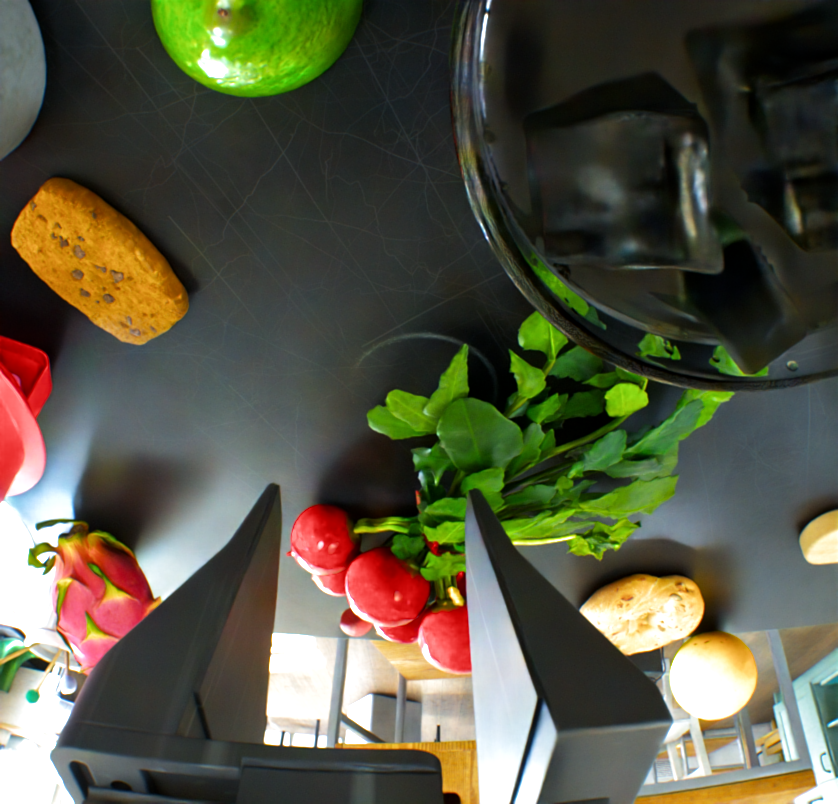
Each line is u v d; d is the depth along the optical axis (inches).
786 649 114.97
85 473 12.99
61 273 8.38
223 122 7.28
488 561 5.09
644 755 3.50
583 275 3.31
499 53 2.47
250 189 7.99
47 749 135.36
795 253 3.10
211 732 3.68
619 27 2.34
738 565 15.01
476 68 2.50
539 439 10.07
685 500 12.84
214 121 7.27
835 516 12.91
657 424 11.10
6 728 123.85
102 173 7.75
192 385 10.78
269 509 5.55
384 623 11.87
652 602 14.63
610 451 9.62
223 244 8.64
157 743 3.04
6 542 14.13
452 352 10.02
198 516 13.96
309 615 17.65
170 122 7.25
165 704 3.32
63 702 105.19
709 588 15.94
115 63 6.62
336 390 10.75
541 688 3.69
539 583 4.72
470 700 134.38
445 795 59.96
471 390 10.63
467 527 6.11
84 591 13.44
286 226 8.42
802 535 13.63
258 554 5.07
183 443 12.00
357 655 114.71
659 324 3.52
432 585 13.45
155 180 7.87
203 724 3.61
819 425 10.98
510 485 11.85
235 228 8.44
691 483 12.39
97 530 14.29
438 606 11.94
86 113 7.09
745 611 17.19
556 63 2.49
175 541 14.91
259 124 7.31
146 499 13.58
